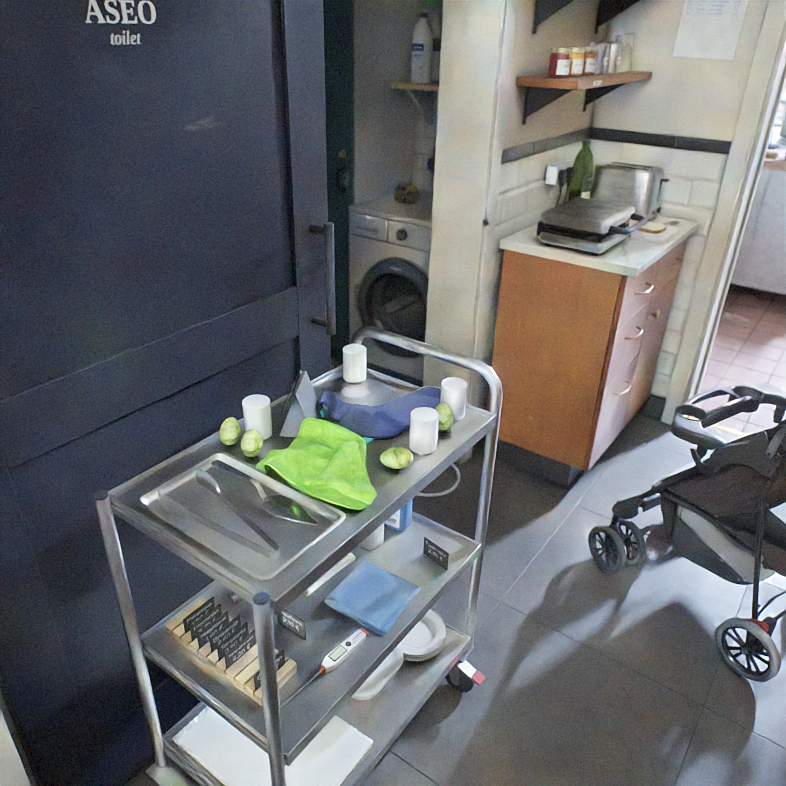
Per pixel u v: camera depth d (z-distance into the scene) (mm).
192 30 1125
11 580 1152
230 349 1407
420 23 2847
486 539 2338
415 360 3081
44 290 1055
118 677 1447
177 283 1258
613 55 2364
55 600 1252
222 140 1242
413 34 2886
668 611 2068
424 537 1520
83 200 1062
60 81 979
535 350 2464
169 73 1115
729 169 2518
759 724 1739
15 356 1049
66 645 1305
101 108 1040
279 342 1525
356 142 2940
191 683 1234
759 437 1677
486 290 2423
